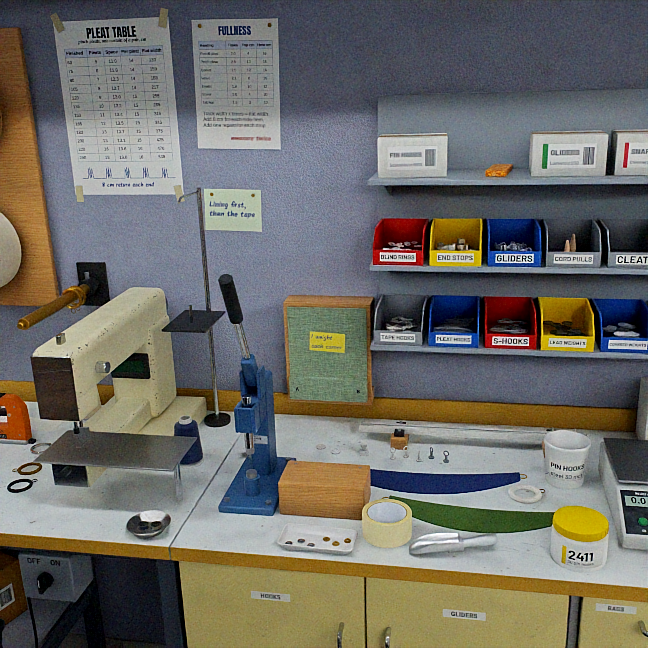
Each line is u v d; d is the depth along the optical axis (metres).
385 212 1.879
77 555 1.664
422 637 1.511
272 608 1.556
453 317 1.920
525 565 1.437
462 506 1.634
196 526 1.594
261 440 1.715
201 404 2.058
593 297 1.852
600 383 1.935
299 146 1.888
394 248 1.781
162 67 1.888
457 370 1.993
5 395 1.955
